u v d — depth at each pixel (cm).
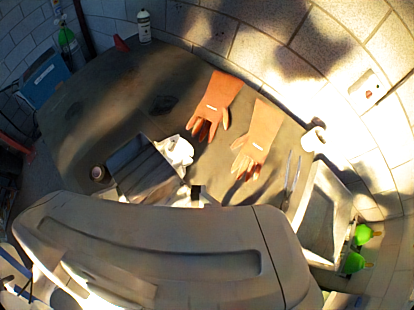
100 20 82.5
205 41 63.6
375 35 14.8
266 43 48.1
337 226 59.3
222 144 47.9
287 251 5.3
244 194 43.0
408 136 20.8
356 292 32.0
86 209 7.3
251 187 44.2
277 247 5.7
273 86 62.9
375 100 27.5
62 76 89.0
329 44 31.5
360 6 11.7
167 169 12.8
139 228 6.9
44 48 67.1
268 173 47.1
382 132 33.8
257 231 6.9
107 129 42.4
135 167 12.0
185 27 61.4
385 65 18.3
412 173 22.1
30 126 99.3
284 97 63.8
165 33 70.7
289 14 32.6
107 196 11.3
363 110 34.1
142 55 58.3
